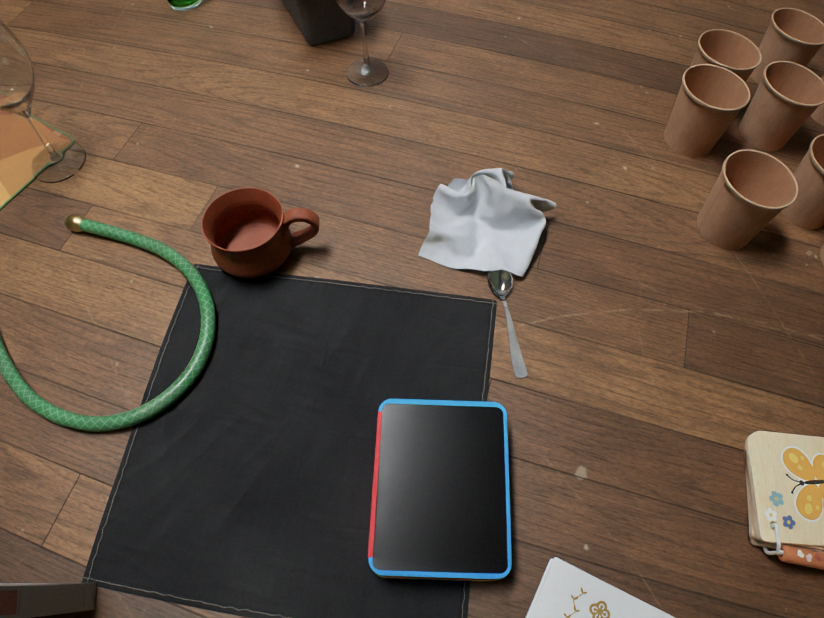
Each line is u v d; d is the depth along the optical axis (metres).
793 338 0.676
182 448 0.606
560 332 0.678
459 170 0.800
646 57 0.931
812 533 0.536
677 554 0.557
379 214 0.761
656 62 0.926
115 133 0.836
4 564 0.545
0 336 0.662
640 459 0.605
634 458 0.605
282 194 0.778
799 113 0.753
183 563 0.550
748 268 0.726
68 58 0.927
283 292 0.701
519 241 0.730
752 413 0.630
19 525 0.564
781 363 0.660
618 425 0.623
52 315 0.685
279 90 0.880
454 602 0.536
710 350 0.668
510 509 0.580
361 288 0.705
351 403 0.633
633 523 0.573
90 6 1.001
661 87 0.895
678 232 0.752
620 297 0.702
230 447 0.607
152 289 0.704
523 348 0.668
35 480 0.587
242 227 0.742
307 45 0.935
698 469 0.599
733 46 0.824
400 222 0.755
